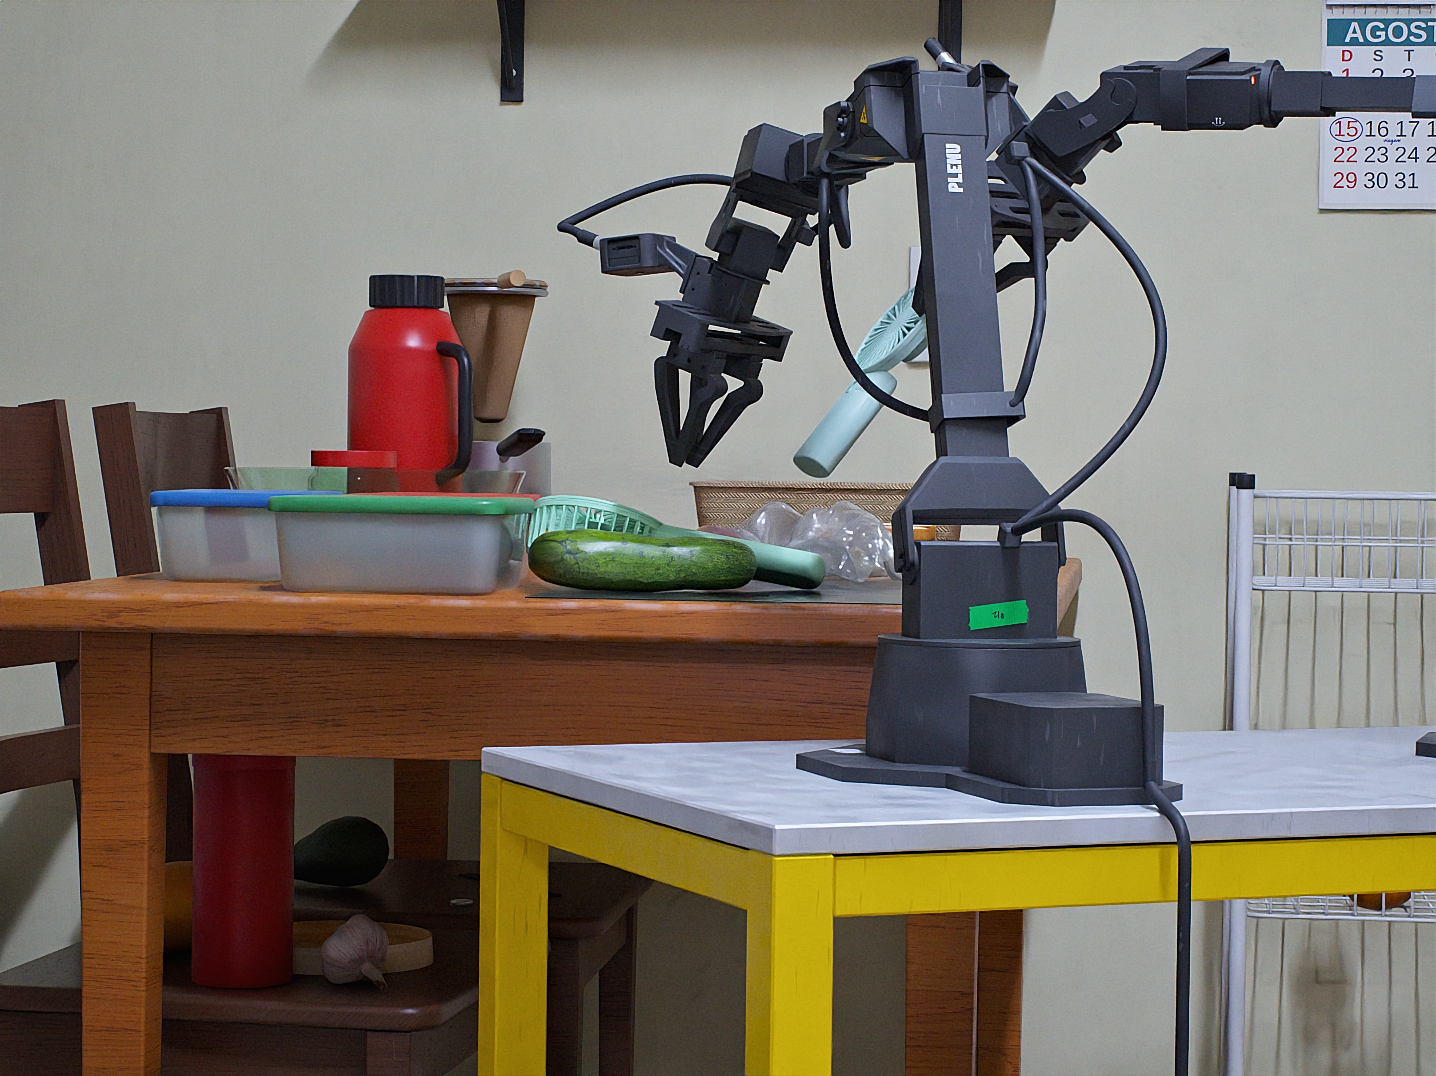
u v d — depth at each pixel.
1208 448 3.557
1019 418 2.106
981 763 1.979
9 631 2.866
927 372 3.591
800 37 3.599
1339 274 3.537
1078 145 2.373
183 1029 2.623
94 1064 2.509
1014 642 2.046
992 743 1.963
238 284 3.679
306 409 3.673
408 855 3.549
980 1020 3.482
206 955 2.645
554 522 2.575
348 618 2.426
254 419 3.680
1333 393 3.540
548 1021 3.067
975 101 2.149
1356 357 3.536
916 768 2.019
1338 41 3.525
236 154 3.676
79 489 3.706
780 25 3.601
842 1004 3.617
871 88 2.154
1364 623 3.542
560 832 2.090
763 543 2.586
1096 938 3.583
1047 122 2.378
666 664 2.451
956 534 3.404
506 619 2.412
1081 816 1.856
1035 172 2.164
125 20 3.688
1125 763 1.919
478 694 2.469
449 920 3.075
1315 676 3.549
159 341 3.691
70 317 3.703
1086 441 3.572
